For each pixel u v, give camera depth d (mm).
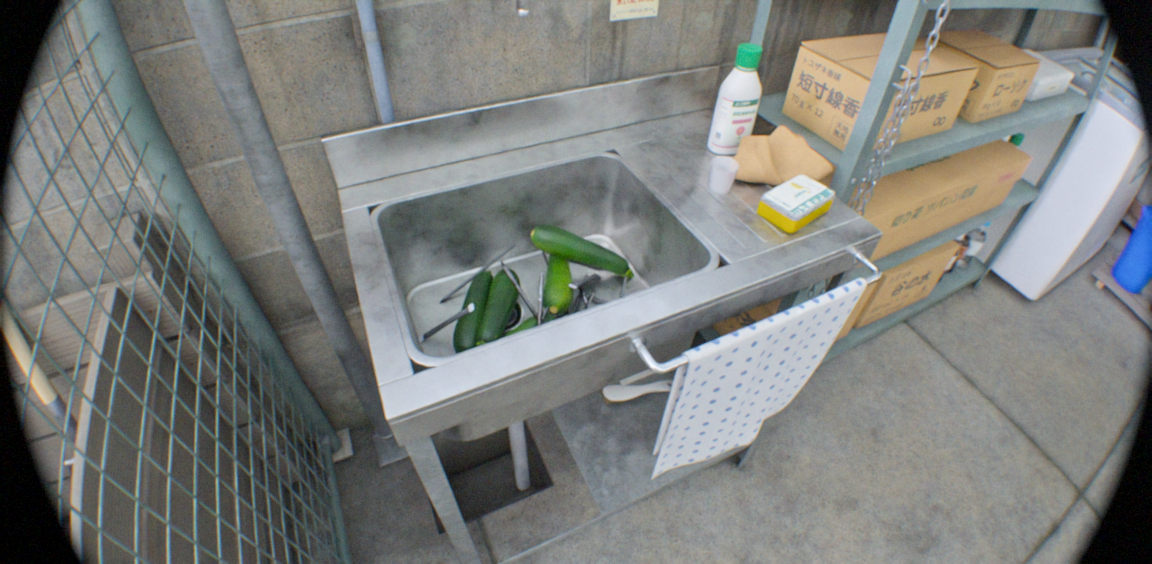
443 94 890
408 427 528
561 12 889
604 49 974
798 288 733
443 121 802
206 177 788
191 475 763
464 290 890
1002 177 1280
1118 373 1498
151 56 643
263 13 683
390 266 680
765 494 1240
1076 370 1517
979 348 1593
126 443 608
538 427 1366
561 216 943
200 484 783
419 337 809
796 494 1239
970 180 1188
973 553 1108
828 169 824
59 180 668
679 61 1070
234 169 803
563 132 917
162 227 800
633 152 899
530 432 1368
